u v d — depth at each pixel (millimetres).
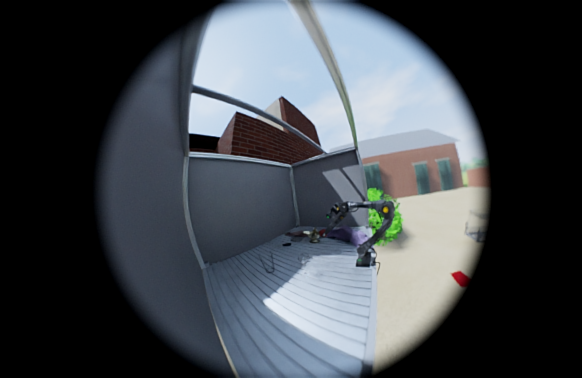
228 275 445
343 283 328
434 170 2108
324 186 1253
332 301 242
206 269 446
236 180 885
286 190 1443
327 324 143
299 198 1505
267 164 1214
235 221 820
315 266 539
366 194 895
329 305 226
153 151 87
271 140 1470
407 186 3586
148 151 69
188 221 466
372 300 171
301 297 309
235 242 771
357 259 471
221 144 1300
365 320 108
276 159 1514
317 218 1337
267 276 481
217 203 711
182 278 125
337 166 1125
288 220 1391
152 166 92
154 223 90
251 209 978
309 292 327
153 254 59
